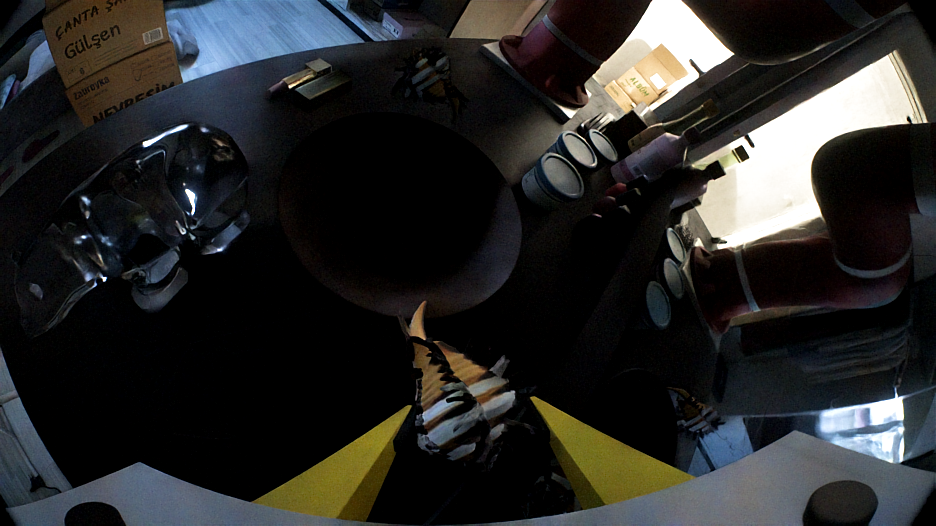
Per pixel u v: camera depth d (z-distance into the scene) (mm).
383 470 66
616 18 298
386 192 236
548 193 296
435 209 253
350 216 214
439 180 252
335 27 1347
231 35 1003
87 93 392
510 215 235
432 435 98
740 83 864
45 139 417
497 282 203
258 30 1090
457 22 1009
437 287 214
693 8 199
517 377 124
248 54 1025
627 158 423
